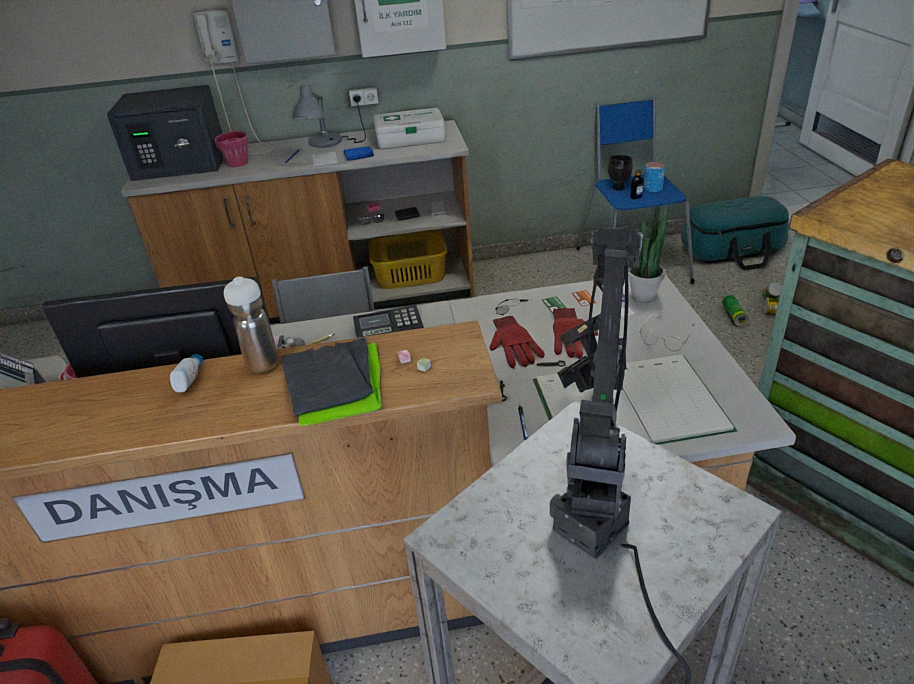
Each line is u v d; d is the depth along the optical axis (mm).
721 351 1923
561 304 2165
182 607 1797
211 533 1662
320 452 1573
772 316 3331
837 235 1828
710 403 1735
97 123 3227
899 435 1991
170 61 3130
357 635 1990
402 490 1685
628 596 1060
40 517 1541
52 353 3460
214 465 1542
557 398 1787
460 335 1631
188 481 1552
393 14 3033
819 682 1907
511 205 3809
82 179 3359
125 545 1638
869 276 1909
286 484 1606
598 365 1138
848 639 2002
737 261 3674
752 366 3034
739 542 1127
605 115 3550
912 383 1937
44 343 3539
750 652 1989
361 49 3119
